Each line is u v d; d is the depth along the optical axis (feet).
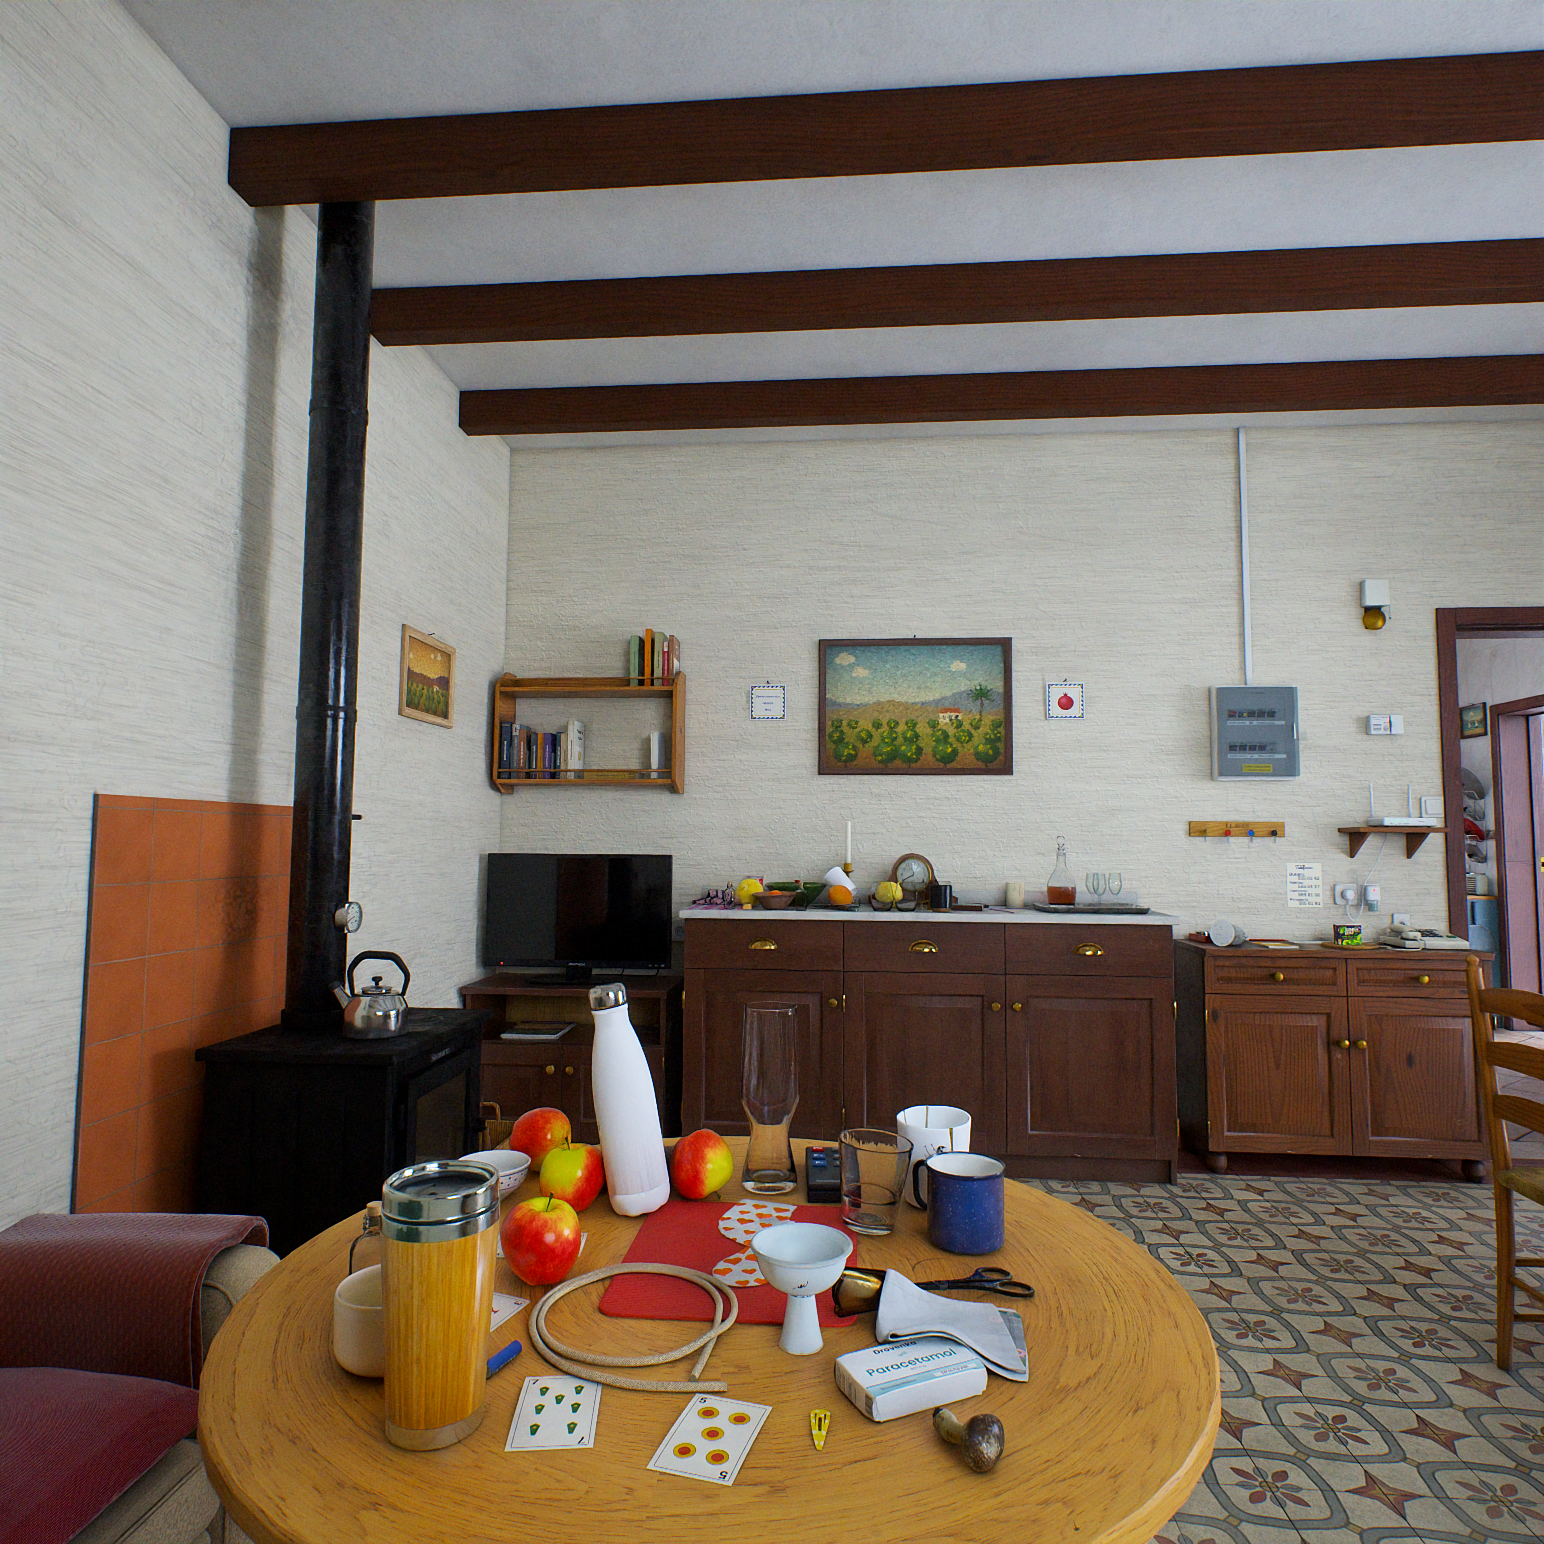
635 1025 13.021
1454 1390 6.904
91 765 6.254
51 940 5.944
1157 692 12.828
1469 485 12.674
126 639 6.553
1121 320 10.342
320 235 7.873
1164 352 11.007
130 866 6.538
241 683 7.783
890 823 13.007
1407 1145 11.132
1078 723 12.888
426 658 11.090
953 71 7.024
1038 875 12.791
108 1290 4.096
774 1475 2.160
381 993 7.201
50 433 5.932
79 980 6.159
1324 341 10.742
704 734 13.313
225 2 6.489
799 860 13.076
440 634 11.523
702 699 13.350
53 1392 3.636
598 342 10.878
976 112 7.110
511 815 13.466
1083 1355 2.676
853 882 12.993
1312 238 8.923
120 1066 6.451
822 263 9.364
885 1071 11.313
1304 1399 6.778
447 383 11.714
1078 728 12.883
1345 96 6.883
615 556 13.605
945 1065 11.259
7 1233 4.455
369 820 9.840
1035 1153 11.099
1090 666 12.928
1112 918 11.139
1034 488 13.164
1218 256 9.121
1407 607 12.631
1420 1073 11.179
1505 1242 7.224
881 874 12.969
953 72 7.033
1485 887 21.089
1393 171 8.030
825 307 9.416
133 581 6.616
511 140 7.413
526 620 13.650
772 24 6.632
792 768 13.174
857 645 13.172
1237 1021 11.398
